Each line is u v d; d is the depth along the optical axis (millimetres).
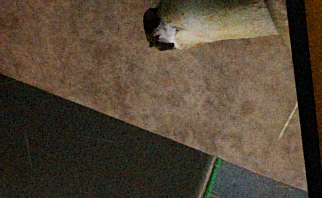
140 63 282
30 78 295
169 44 257
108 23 278
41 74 293
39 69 292
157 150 393
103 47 283
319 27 57
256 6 243
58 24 283
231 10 248
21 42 289
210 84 279
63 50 287
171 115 288
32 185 354
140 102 288
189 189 377
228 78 276
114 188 365
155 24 256
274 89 274
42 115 392
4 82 404
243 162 289
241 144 286
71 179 363
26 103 396
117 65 284
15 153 367
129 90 287
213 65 276
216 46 272
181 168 387
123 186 368
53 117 393
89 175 368
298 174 286
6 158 363
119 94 289
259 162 287
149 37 259
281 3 225
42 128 385
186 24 252
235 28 249
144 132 401
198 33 253
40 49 289
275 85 273
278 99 275
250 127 282
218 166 714
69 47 286
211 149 290
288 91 273
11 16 286
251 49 270
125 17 276
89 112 403
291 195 1349
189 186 379
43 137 380
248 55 271
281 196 1355
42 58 290
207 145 289
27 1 282
